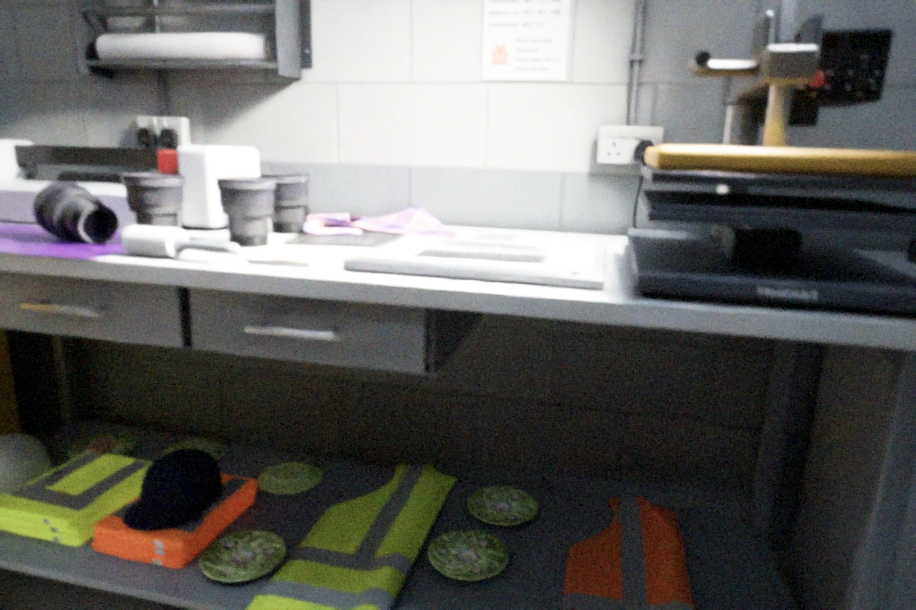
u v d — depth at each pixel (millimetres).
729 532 1561
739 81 1129
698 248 1124
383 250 1118
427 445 1860
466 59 1582
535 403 1749
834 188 812
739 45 1434
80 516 1455
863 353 1297
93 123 1877
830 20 1381
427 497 1636
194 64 1652
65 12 1815
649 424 1686
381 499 1639
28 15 1846
